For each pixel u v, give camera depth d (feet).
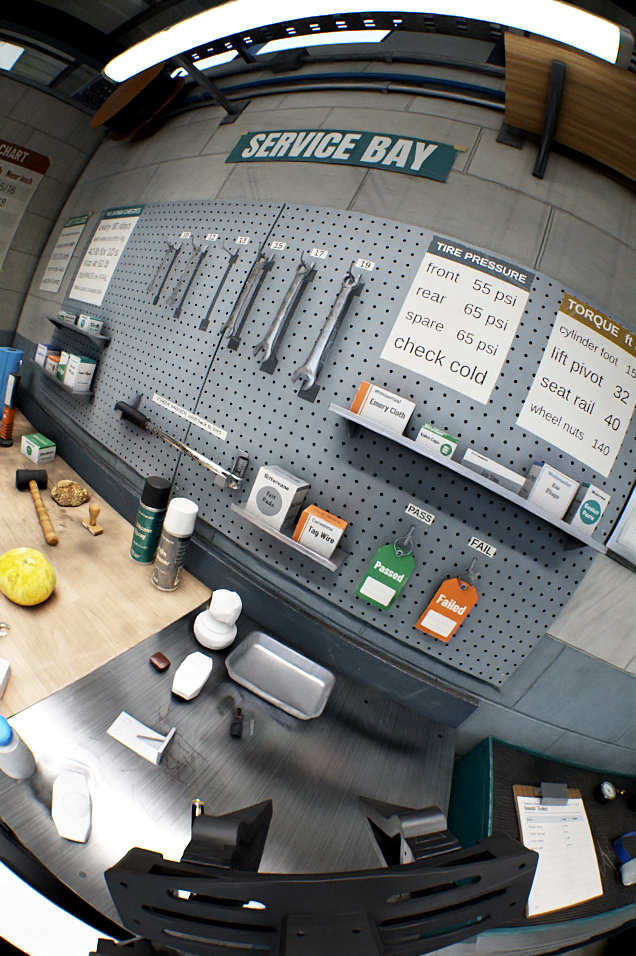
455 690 1.985
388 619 2.019
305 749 1.497
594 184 1.207
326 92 1.734
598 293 1.405
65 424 3.188
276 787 1.206
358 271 1.844
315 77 1.654
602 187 1.186
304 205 1.898
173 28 0.630
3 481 2.251
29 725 0.866
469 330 1.672
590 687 1.614
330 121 1.790
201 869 0.187
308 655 2.273
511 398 1.641
